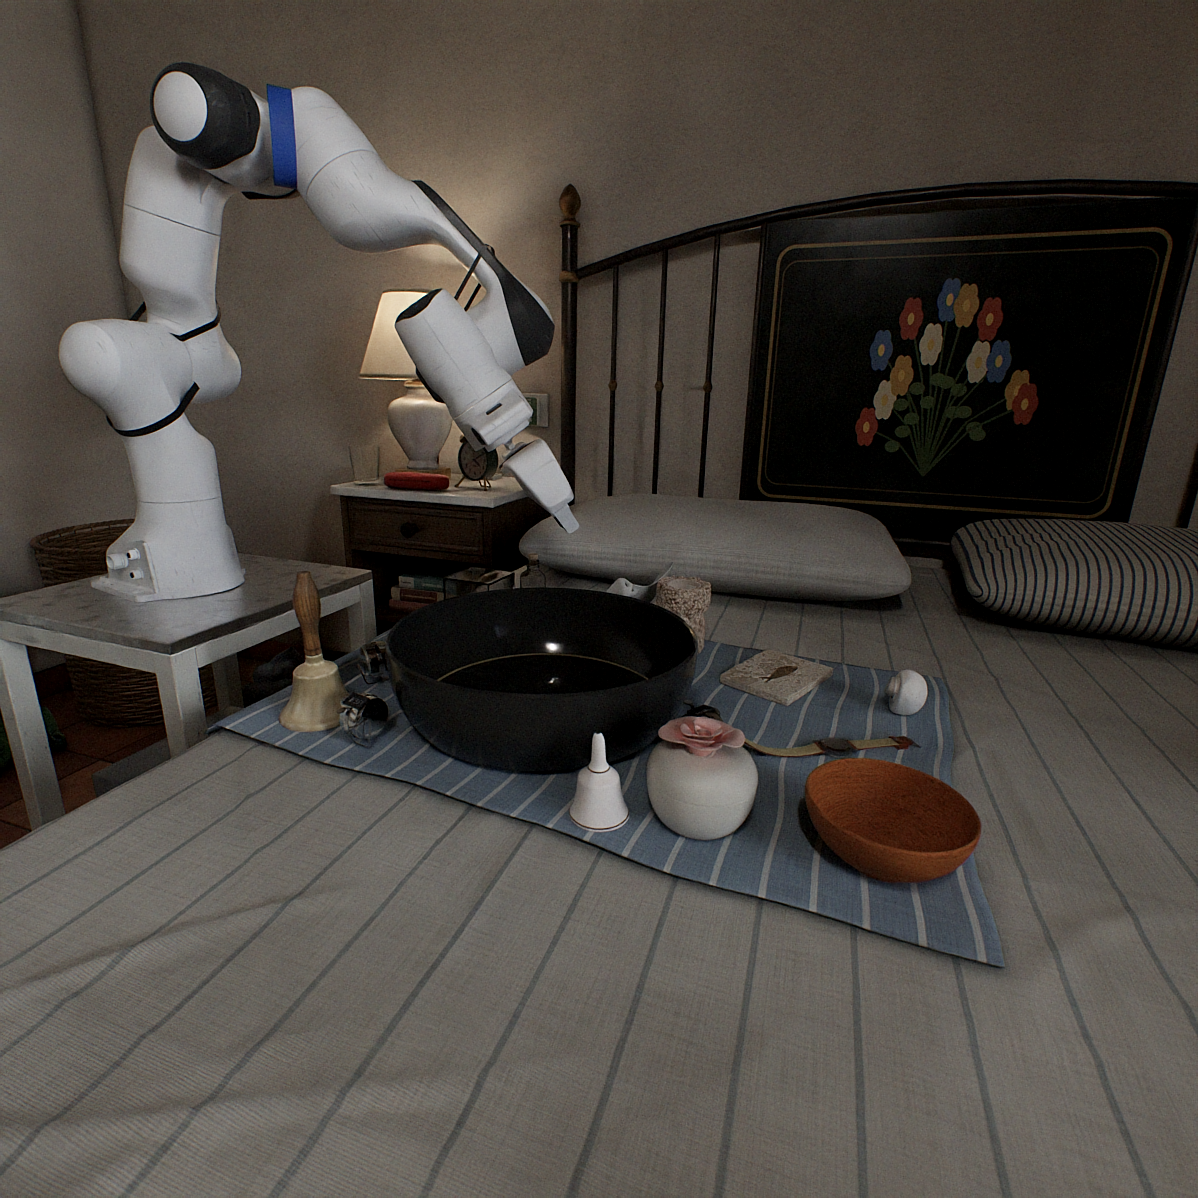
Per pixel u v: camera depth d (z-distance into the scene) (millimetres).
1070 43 1213
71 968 400
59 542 1903
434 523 1526
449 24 1563
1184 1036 376
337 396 1932
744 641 966
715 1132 322
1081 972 417
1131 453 1299
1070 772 643
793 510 1251
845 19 1313
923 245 1324
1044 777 633
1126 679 863
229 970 406
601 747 532
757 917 457
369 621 1161
